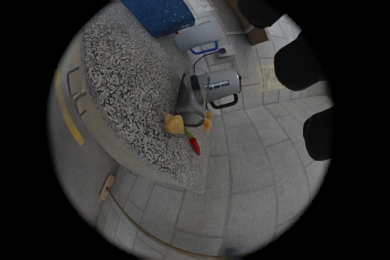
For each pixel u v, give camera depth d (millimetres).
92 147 363
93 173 282
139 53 92
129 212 194
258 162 264
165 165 118
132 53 78
